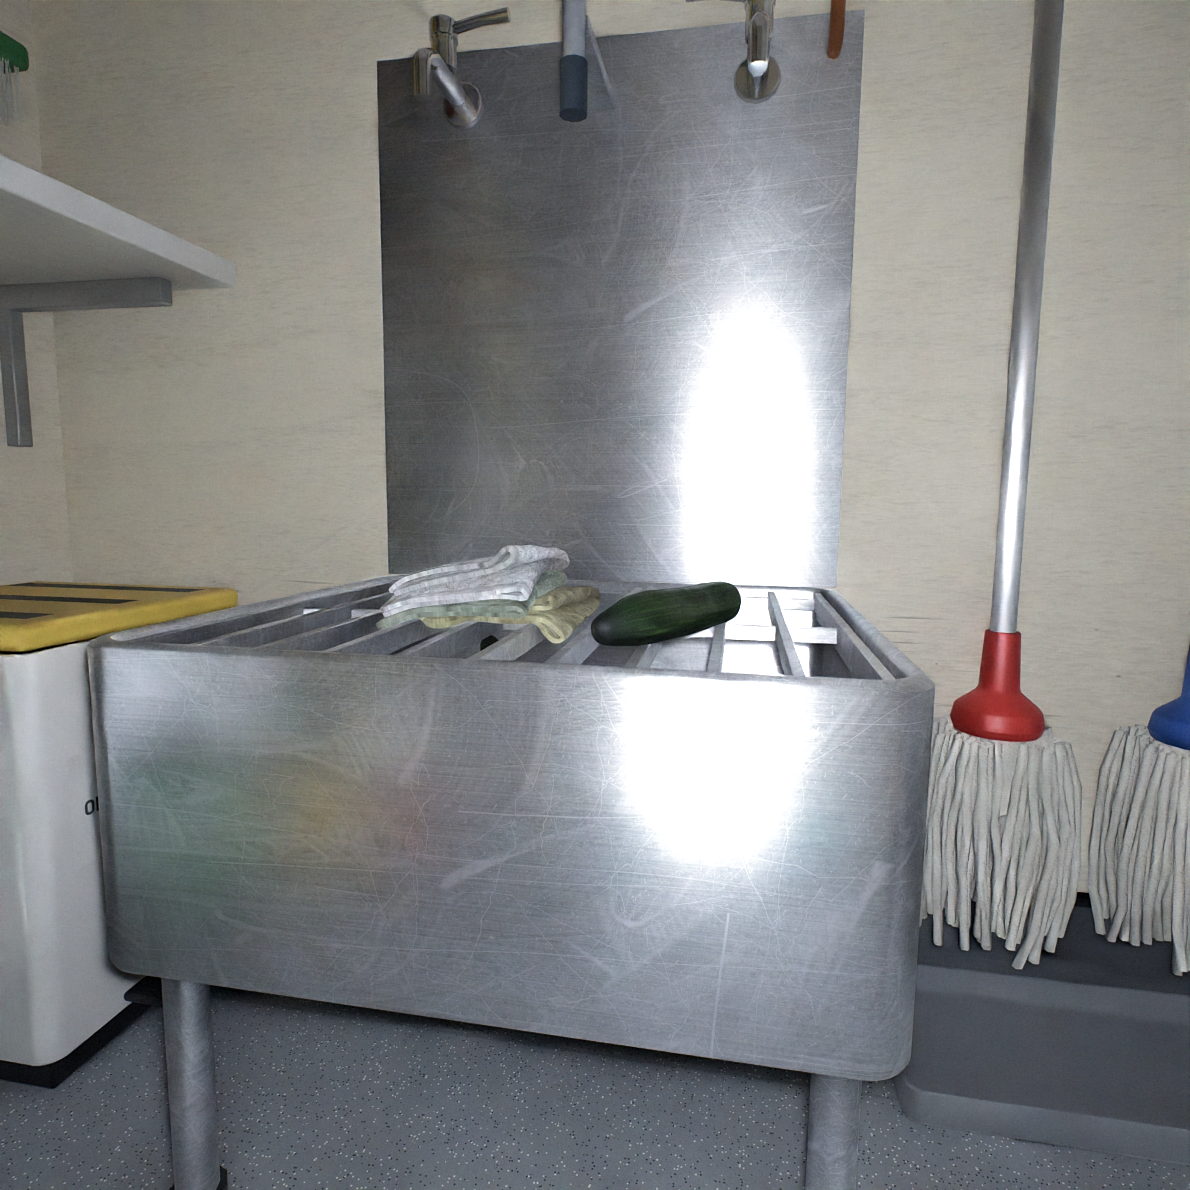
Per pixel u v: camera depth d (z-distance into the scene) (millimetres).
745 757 428
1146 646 821
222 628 621
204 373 996
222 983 515
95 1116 677
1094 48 766
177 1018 562
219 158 957
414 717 465
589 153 865
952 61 791
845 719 415
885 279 828
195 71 950
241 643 567
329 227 940
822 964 434
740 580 889
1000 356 815
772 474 868
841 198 821
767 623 877
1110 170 776
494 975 475
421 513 955
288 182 943
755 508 876
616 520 909
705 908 443
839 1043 438
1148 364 790
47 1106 688
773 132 826
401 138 904
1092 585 824
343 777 479
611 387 892
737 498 879
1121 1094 710
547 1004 470
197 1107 575
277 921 501
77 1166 627
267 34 927
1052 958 874
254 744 488
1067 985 826
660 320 872
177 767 502
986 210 801
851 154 814
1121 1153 645
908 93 802
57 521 1046
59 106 991
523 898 465
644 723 437
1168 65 756
